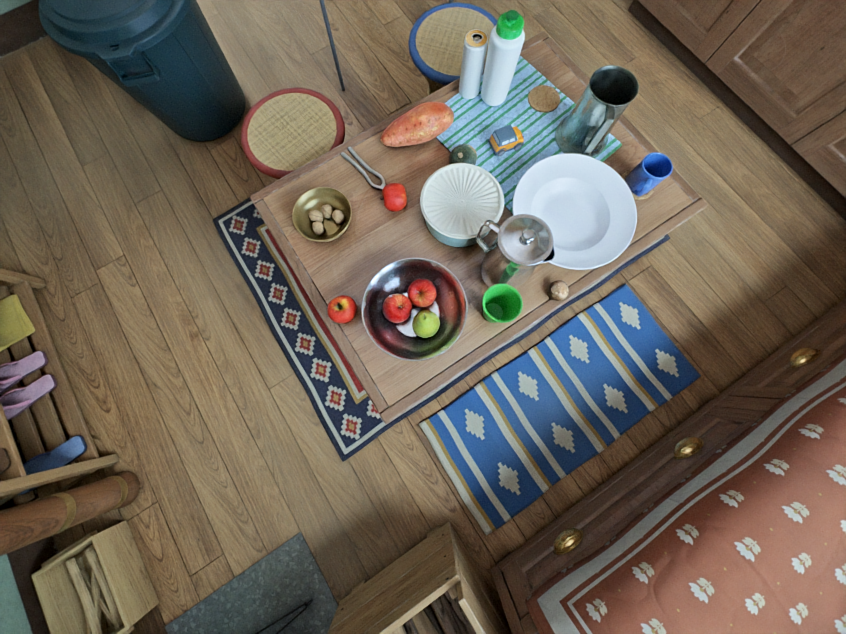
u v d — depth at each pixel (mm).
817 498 657
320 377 1164
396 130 816
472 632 848
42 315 1240
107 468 1120
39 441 1081
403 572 921
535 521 1066
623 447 1111
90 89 1463
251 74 1468
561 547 876
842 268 1235
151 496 1099
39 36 1520
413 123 800
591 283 784
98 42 951
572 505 1075
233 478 1108
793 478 686
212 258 1281
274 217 837
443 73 985
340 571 1044
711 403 1074
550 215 809
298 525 1074
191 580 1046
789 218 1282
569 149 838
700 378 1156
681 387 1143
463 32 1018
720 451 830
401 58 1475
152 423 1150
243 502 1094
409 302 718
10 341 1139
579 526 932
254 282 1244
